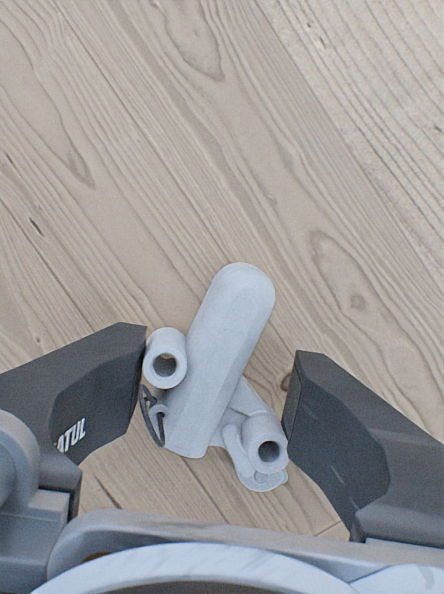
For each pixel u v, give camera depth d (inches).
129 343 5.49
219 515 6.97
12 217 6.62
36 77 6.38
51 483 3.16
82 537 2.30
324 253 6.44
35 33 6.31
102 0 6.22
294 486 6.85
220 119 6.31
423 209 6.30
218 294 5.77
